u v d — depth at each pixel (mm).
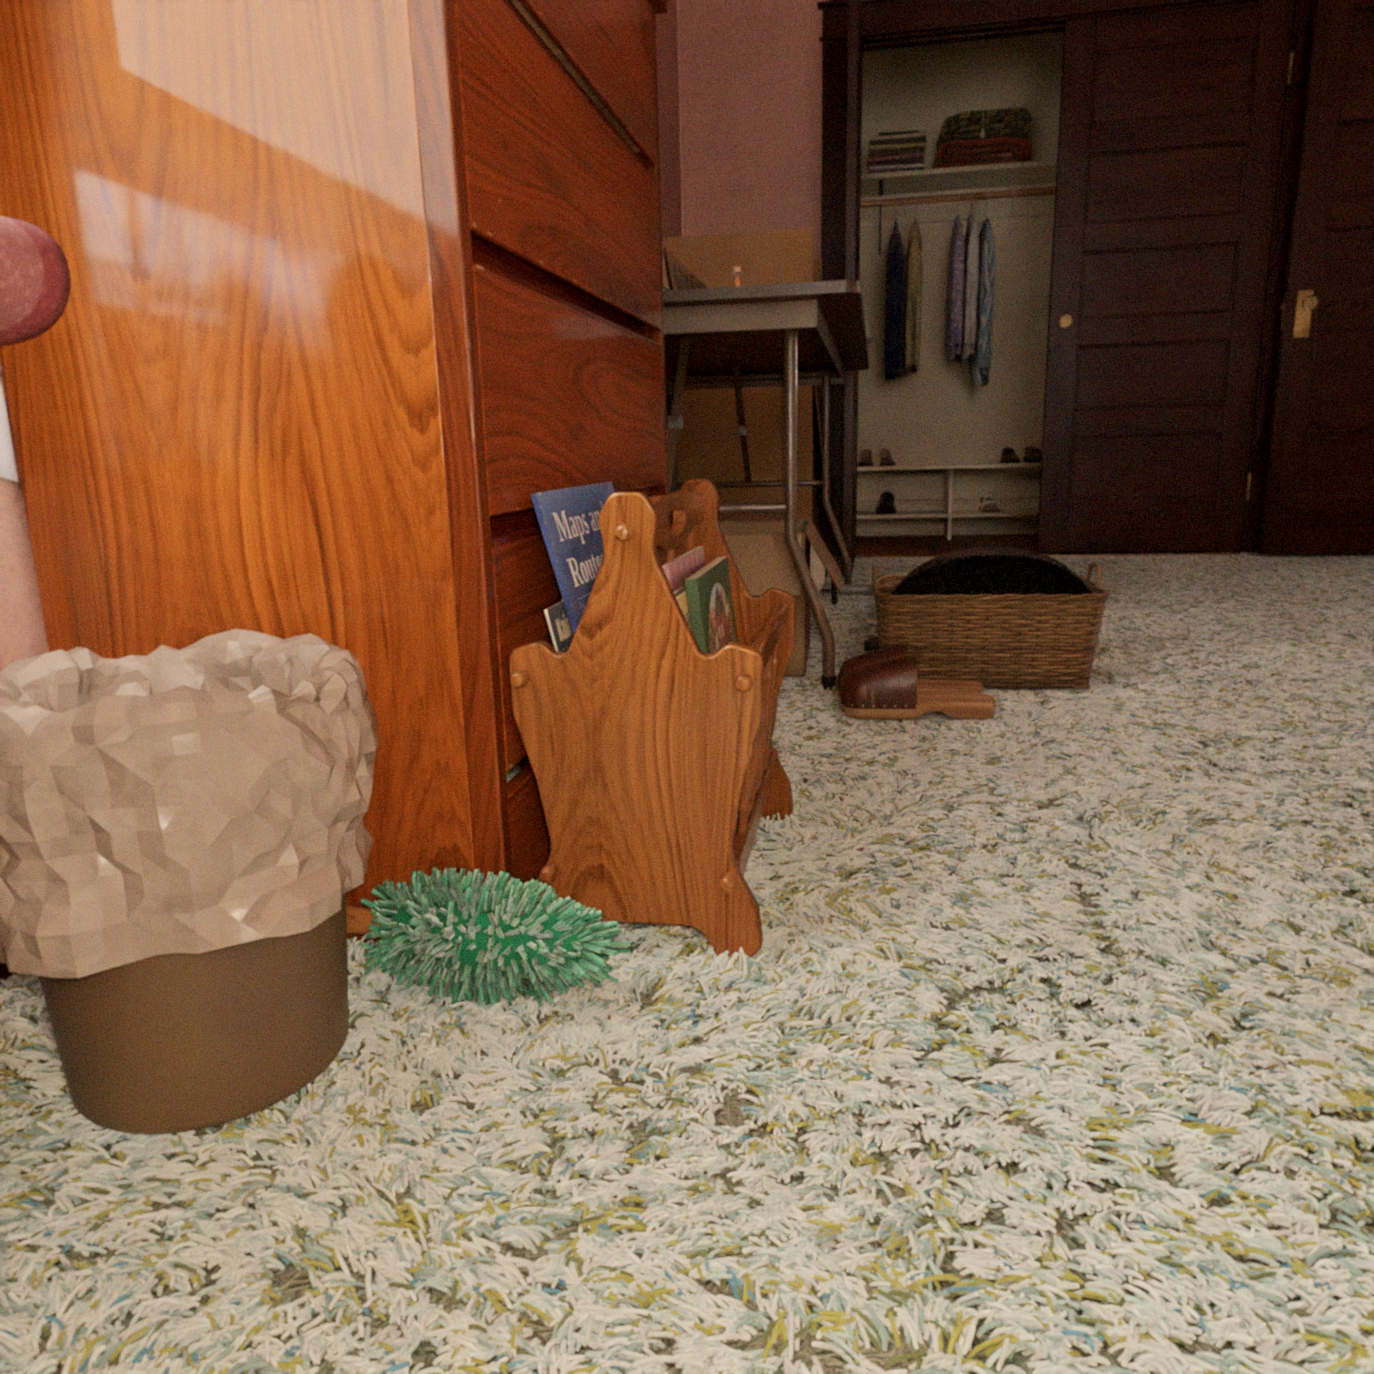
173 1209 679
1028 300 5218
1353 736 1669
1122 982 932
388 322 887
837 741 1719
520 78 997
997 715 1851
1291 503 4040
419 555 928
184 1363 567
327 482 929
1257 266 4030
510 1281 616
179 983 718
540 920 886
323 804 736
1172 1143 723
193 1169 719
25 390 962
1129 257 4112
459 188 856
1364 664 2190
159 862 668
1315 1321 573
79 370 948
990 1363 558
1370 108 3721
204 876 679
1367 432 3956
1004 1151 712
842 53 4107
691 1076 815
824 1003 908
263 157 875
